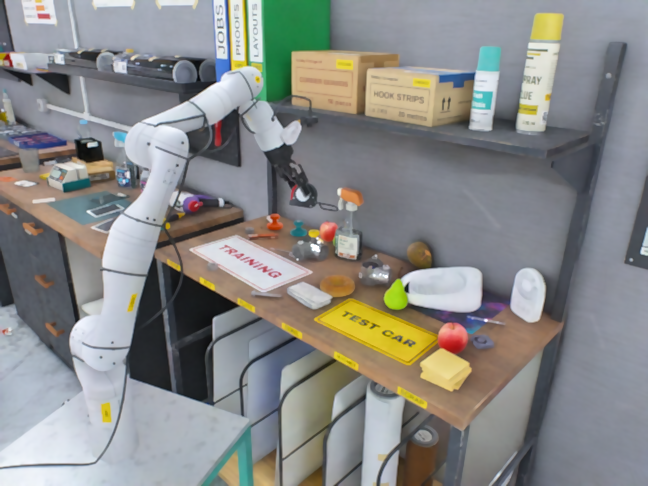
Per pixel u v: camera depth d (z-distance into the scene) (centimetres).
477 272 147.9
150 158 100.6
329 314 140.0
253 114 126.7
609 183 125.4
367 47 162.5
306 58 146.1
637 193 121.8
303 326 134.3
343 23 166.3
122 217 101.8
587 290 136.1
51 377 257.4
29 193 245.4
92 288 234.4
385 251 180.6
